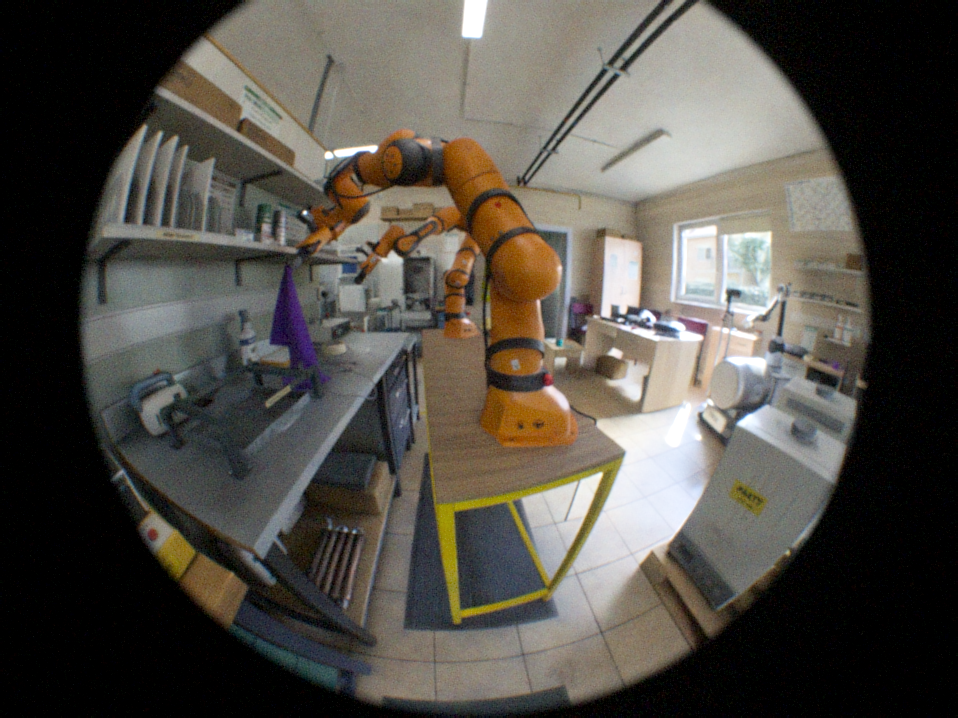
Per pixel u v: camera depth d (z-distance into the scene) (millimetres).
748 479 333
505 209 385
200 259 469
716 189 1976
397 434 1141
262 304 782
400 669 234
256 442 324
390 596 538
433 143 400
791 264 1136
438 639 382
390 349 1069
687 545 441
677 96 1003
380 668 220
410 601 530
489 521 968
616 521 873
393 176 408
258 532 170
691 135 1394
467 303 3736
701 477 983
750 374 1114
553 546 798
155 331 293
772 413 405
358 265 3479
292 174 657
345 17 578
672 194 2775
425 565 707
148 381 222
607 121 1642
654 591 438
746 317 1799
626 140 1870
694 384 2284
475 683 204
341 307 3446
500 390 458
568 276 3844
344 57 920
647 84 1018
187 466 205
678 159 1890
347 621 272
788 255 1159
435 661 289
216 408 406
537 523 943
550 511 1012
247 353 618
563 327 3998
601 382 2668
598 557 695
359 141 2125
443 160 389
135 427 183
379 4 548
